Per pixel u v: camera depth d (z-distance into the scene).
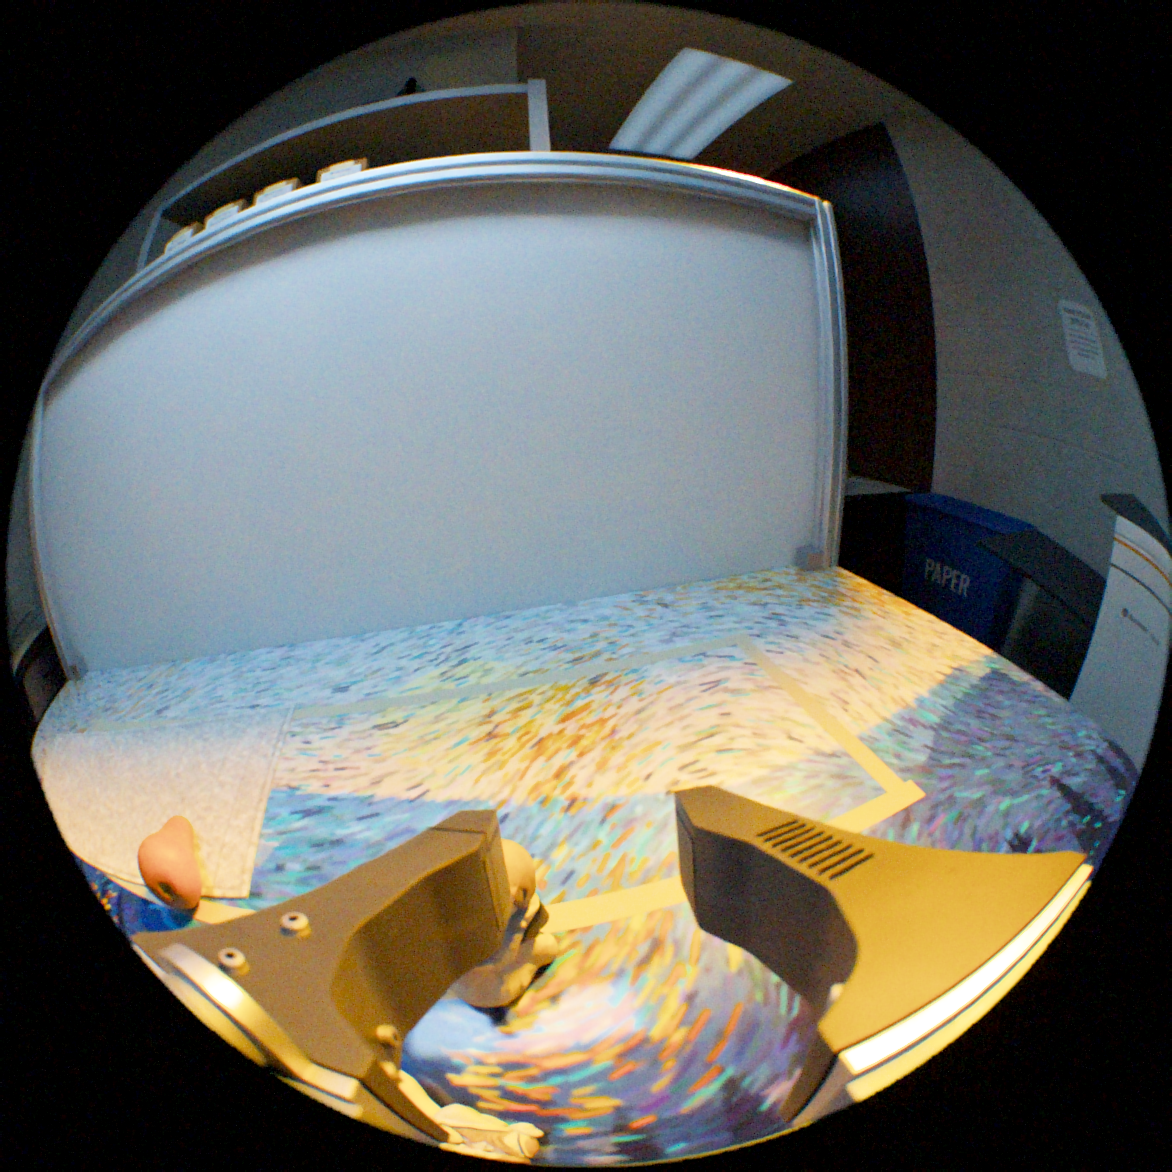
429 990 0.053
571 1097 0.127
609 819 0.335
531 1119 0.108
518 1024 0.178
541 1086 0.135
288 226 0.420
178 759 0.364
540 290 0.557
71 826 0.172
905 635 0.544
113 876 0.169
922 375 1.535
